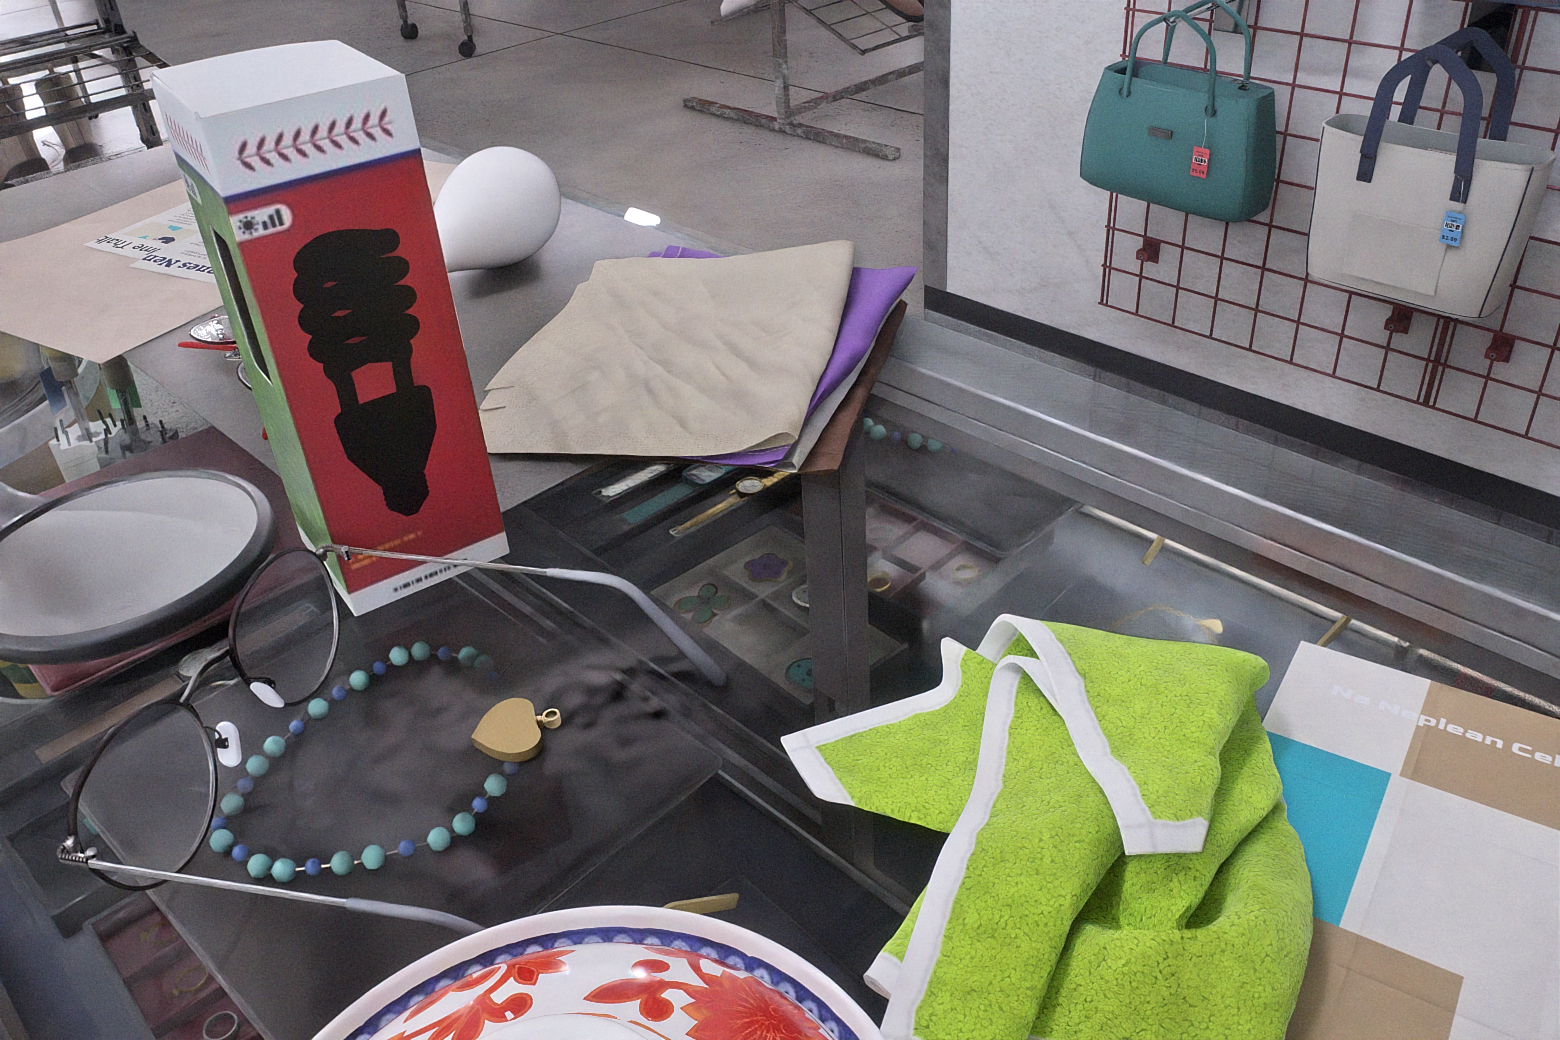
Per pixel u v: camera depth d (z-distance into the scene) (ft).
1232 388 7.513
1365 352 6.819
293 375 1.281
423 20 18.469
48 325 2.193
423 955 1.822
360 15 19.026
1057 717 1.150
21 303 2.279
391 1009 0.794
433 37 17.532
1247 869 1.024
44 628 1.417
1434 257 5.651
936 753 1.206
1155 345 7.788
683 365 1.806
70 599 1.460
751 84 14.630
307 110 1.176
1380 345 6.612
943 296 8.884
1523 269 6.048
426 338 1.349
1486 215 5.444
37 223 2.641
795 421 1.633
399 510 1.422
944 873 1.020
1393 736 1.206
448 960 0.813
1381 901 1.051
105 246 2.491
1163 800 1.021
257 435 1.823
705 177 12.064
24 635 1.408
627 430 1.718
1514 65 5.580
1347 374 6.951
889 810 1.153
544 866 1.946
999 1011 0.943
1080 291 8.020
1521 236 5.498
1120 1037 0.936
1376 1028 0.956
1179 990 0.936
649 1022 0.714
